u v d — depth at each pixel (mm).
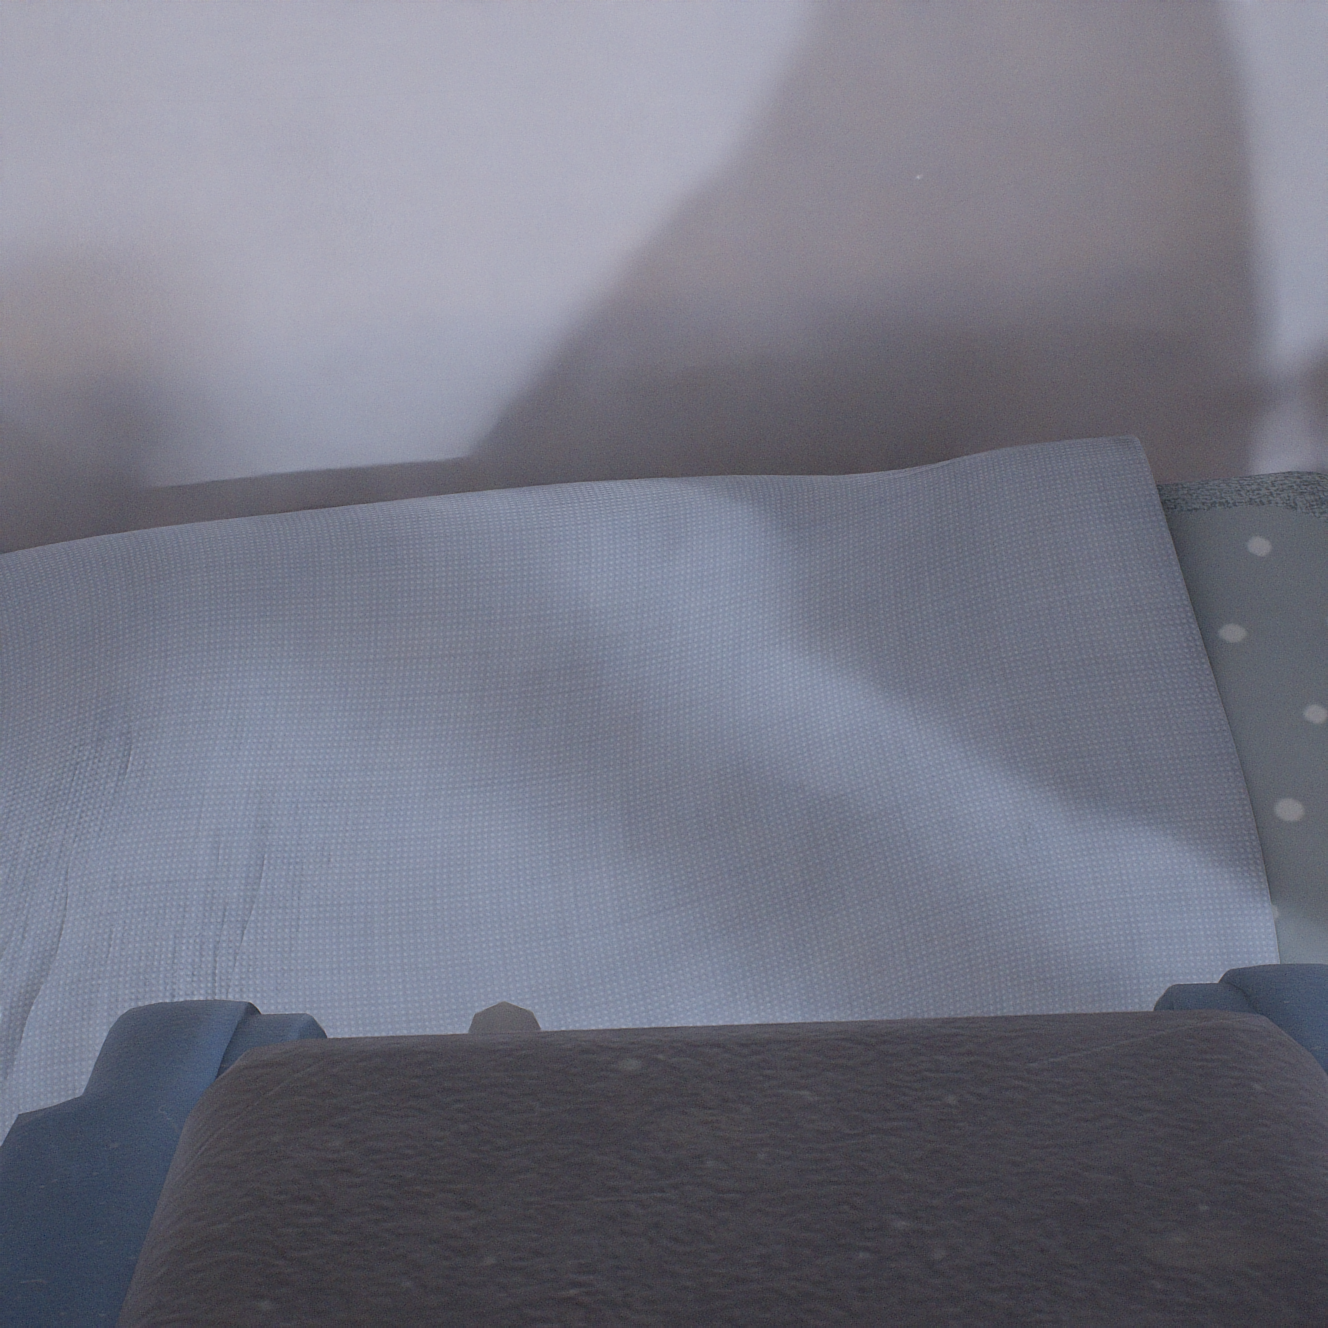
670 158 527
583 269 547
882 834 475
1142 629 499
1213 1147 67
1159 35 519
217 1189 67
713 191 535
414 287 545
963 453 605
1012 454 527
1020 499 517
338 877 470
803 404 586
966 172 540
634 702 492
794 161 532
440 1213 65
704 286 555
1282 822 476
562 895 467
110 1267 115
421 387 567
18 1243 118
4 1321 112
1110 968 457
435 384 567
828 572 509
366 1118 70
